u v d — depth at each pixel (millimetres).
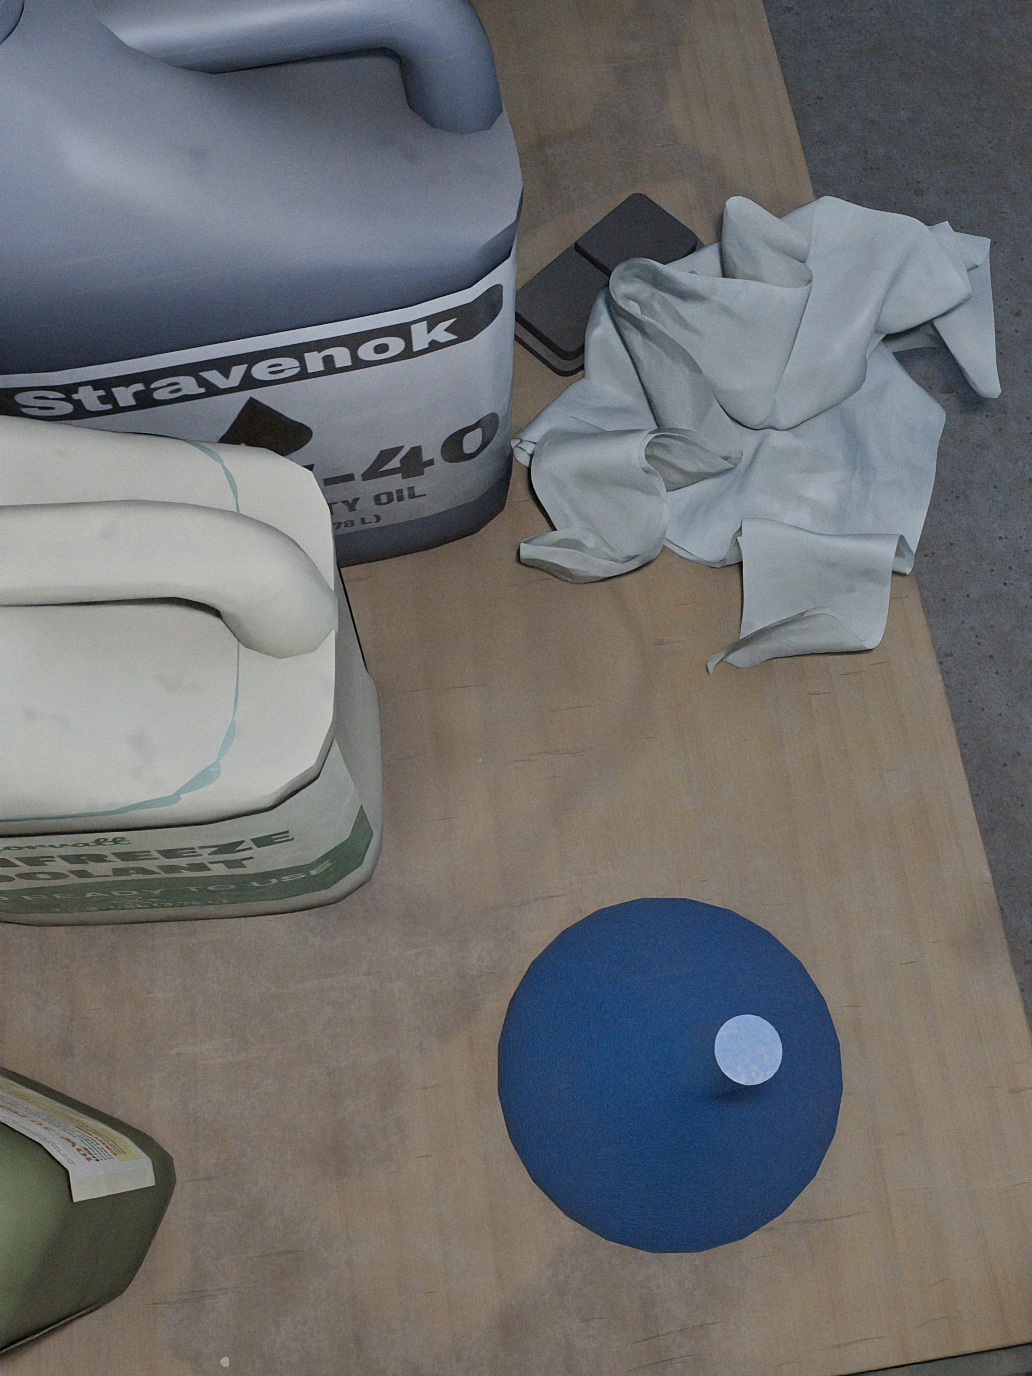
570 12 675
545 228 627
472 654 552
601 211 632
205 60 344
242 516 317
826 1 946
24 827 338
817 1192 482
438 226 376
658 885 520
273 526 327
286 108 365
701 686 549
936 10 946
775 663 554
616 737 541
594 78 660
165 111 337
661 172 641
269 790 338
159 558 301
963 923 518
